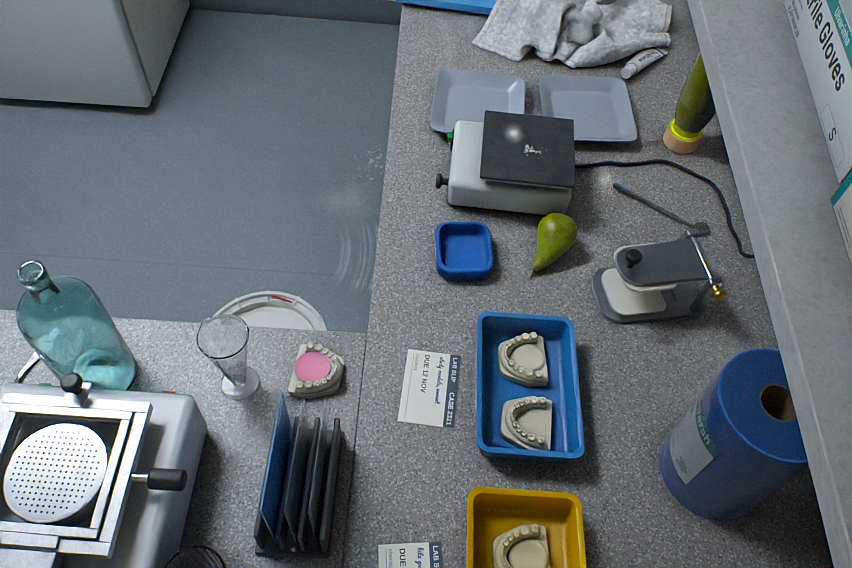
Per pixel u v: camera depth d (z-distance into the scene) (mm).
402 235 1097
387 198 1138
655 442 930
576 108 1270
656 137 1250
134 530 738
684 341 1018
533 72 1330
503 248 1094
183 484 740
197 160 2356
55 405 774
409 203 1135
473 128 1150
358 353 977
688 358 1003
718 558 851
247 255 2153
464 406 942
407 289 1041
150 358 956
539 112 1270
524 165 1079
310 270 2135
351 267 2149
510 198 1095
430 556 833
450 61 1335
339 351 978
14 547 689
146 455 783
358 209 2279
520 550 825
